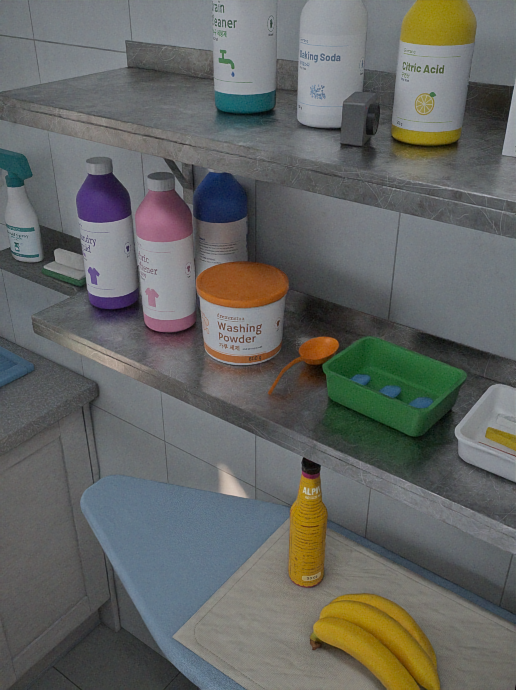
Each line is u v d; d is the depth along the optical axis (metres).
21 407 1.561
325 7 0.772
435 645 1.001
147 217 1.039
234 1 0.830
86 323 1.160
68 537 1.806
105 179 1.107
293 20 0.979
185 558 1.139
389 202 0.696
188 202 1.233
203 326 1.059
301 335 1.124
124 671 1.993
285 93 1.004
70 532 1.807
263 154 0.763
